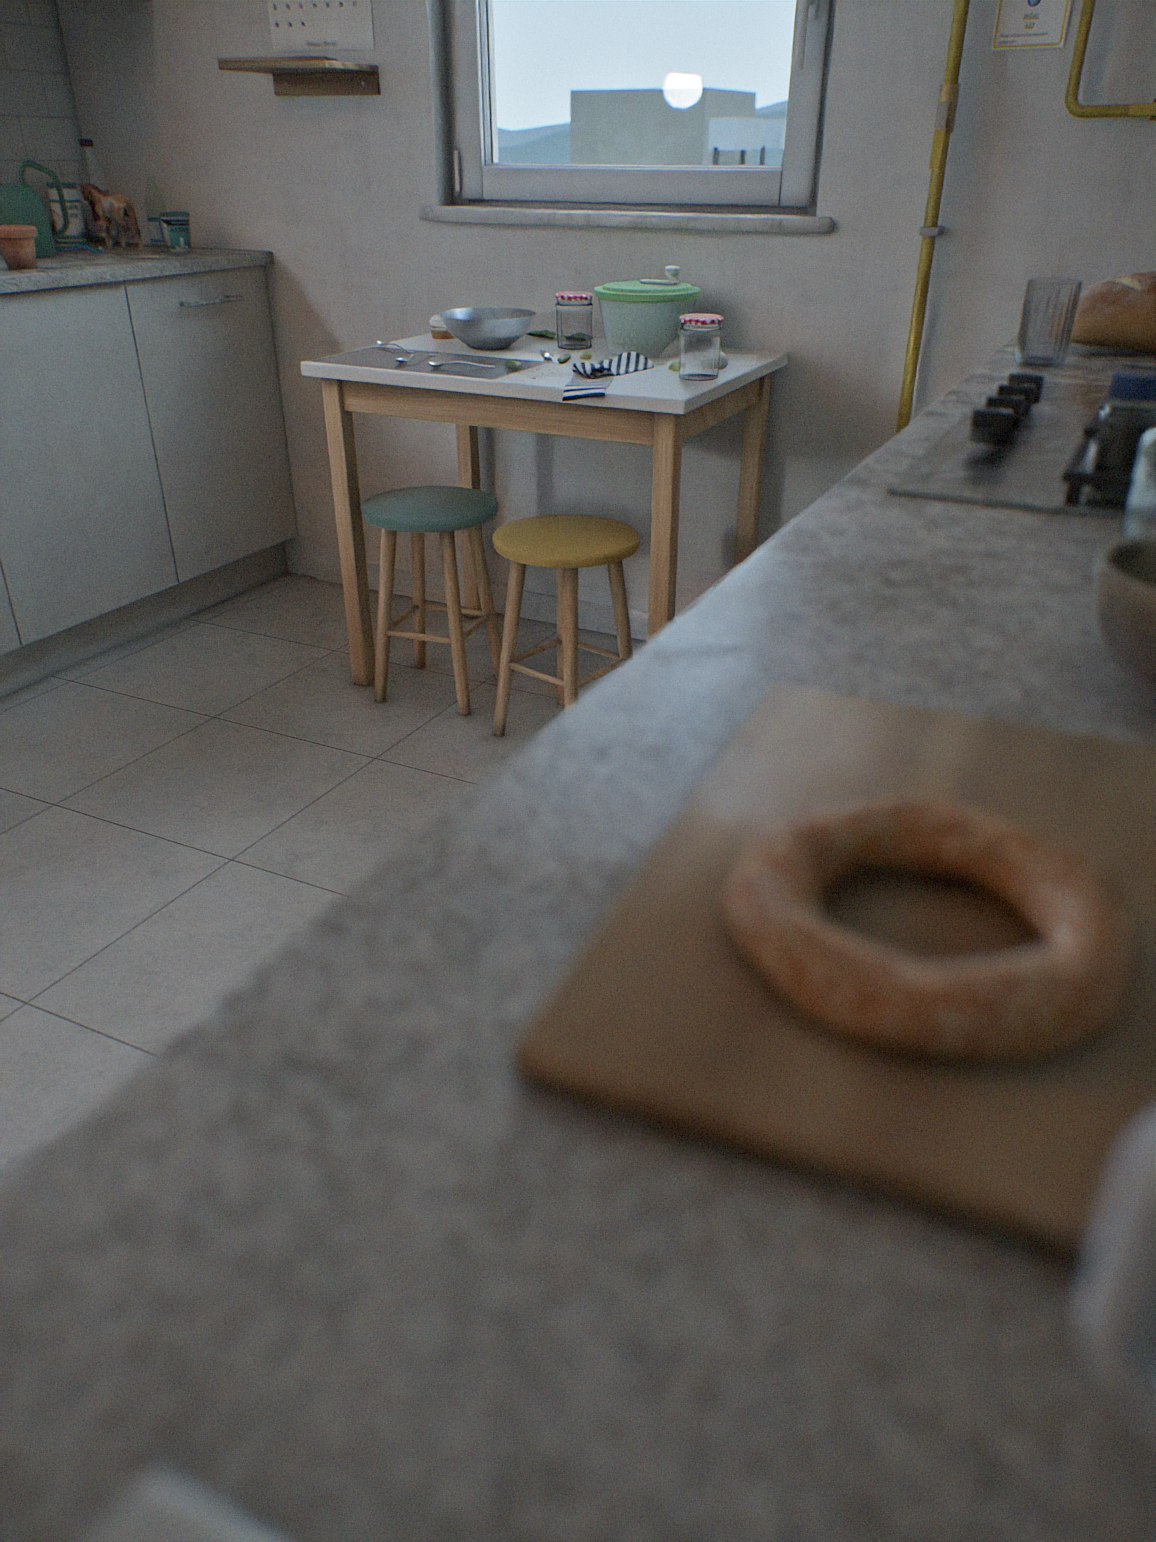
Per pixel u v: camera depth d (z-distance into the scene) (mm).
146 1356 277
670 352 2529
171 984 1810
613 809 505
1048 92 2198
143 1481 237
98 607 2871
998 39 2196
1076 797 483
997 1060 344
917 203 2371
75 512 2751
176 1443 259
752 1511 247
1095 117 2145
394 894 447
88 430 2736
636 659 653
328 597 3367
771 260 2543
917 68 2275
